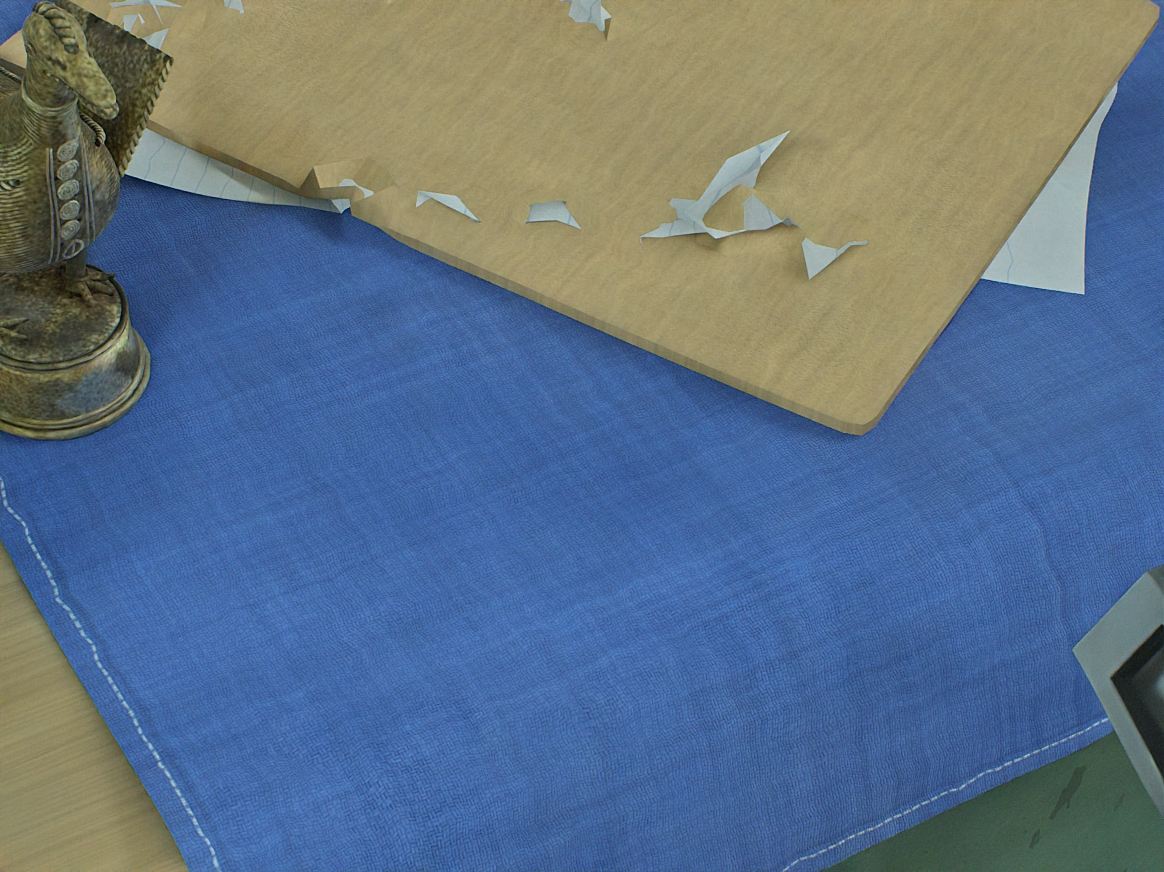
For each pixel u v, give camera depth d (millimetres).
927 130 741
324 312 684
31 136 576
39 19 551
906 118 744
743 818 624
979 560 642
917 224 713
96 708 595
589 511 641
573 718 600
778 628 621
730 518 640
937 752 648
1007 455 658
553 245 700
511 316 687
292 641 608
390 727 591
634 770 606
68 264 646
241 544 629
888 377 671
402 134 727
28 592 617
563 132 731
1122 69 767
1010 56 767
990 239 711
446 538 633
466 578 624
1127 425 668
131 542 627
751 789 622
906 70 759
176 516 634
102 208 604
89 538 627
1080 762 835
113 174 604
